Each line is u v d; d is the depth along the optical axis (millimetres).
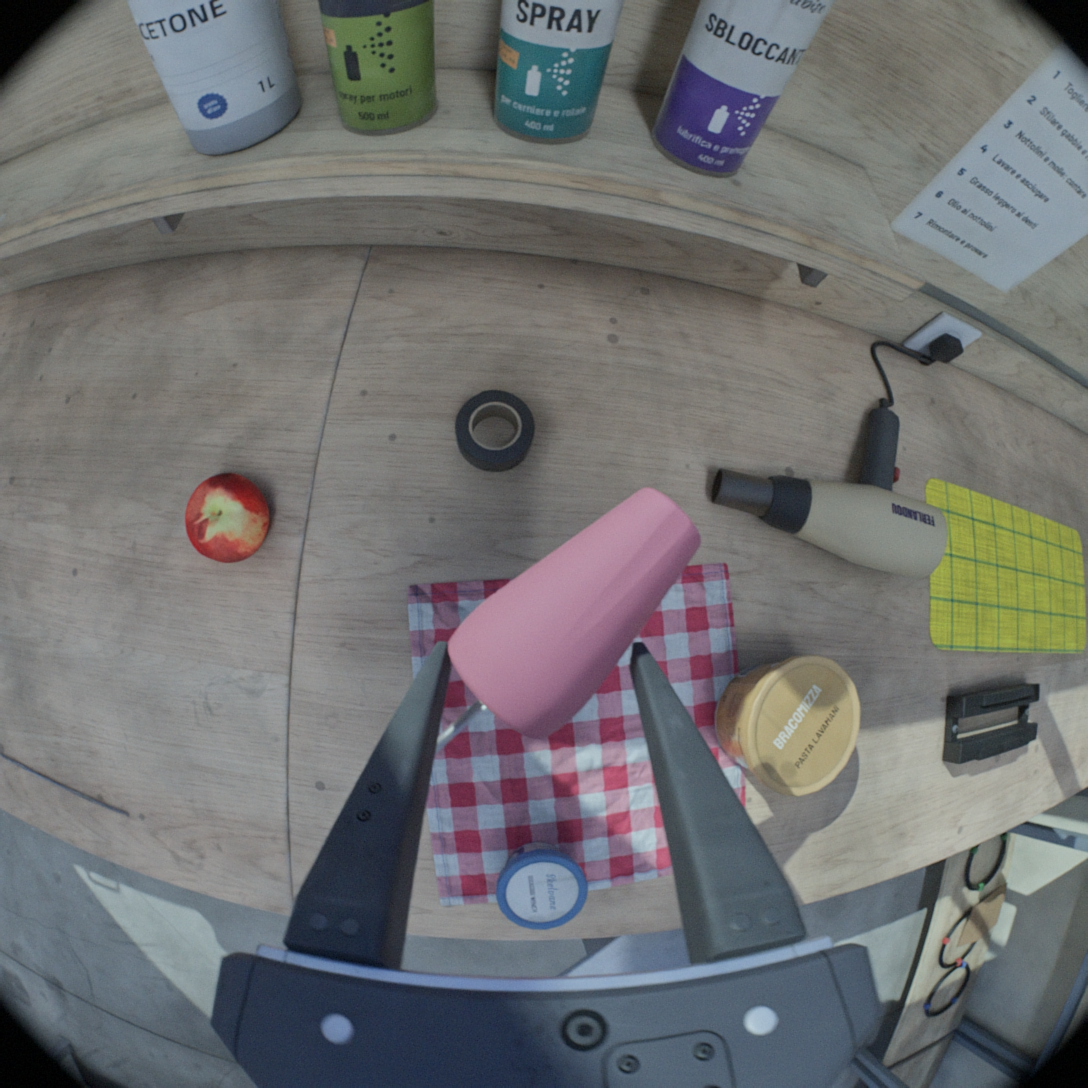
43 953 789
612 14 165
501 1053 54
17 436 364
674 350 480
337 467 414
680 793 116
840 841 408
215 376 413
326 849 95
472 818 373
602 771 395
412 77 203
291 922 77
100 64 165
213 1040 872
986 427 544
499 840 372
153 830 325
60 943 828
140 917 944
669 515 165
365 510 410
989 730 454
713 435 467
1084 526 561
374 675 386
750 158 274
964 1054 917
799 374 499
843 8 166
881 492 406
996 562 501
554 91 209
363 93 203
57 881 896
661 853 386
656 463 453
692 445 462
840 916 1238
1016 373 522
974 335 464
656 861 384
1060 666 497
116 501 376
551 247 469
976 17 125
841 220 275
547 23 165
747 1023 56
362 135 235
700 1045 54
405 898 96
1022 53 130
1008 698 429
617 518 169
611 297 483
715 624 431
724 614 434
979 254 346
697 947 84
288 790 358
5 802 287
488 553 418
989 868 1168
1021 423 566
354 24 155
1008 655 481
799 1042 51
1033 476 549
